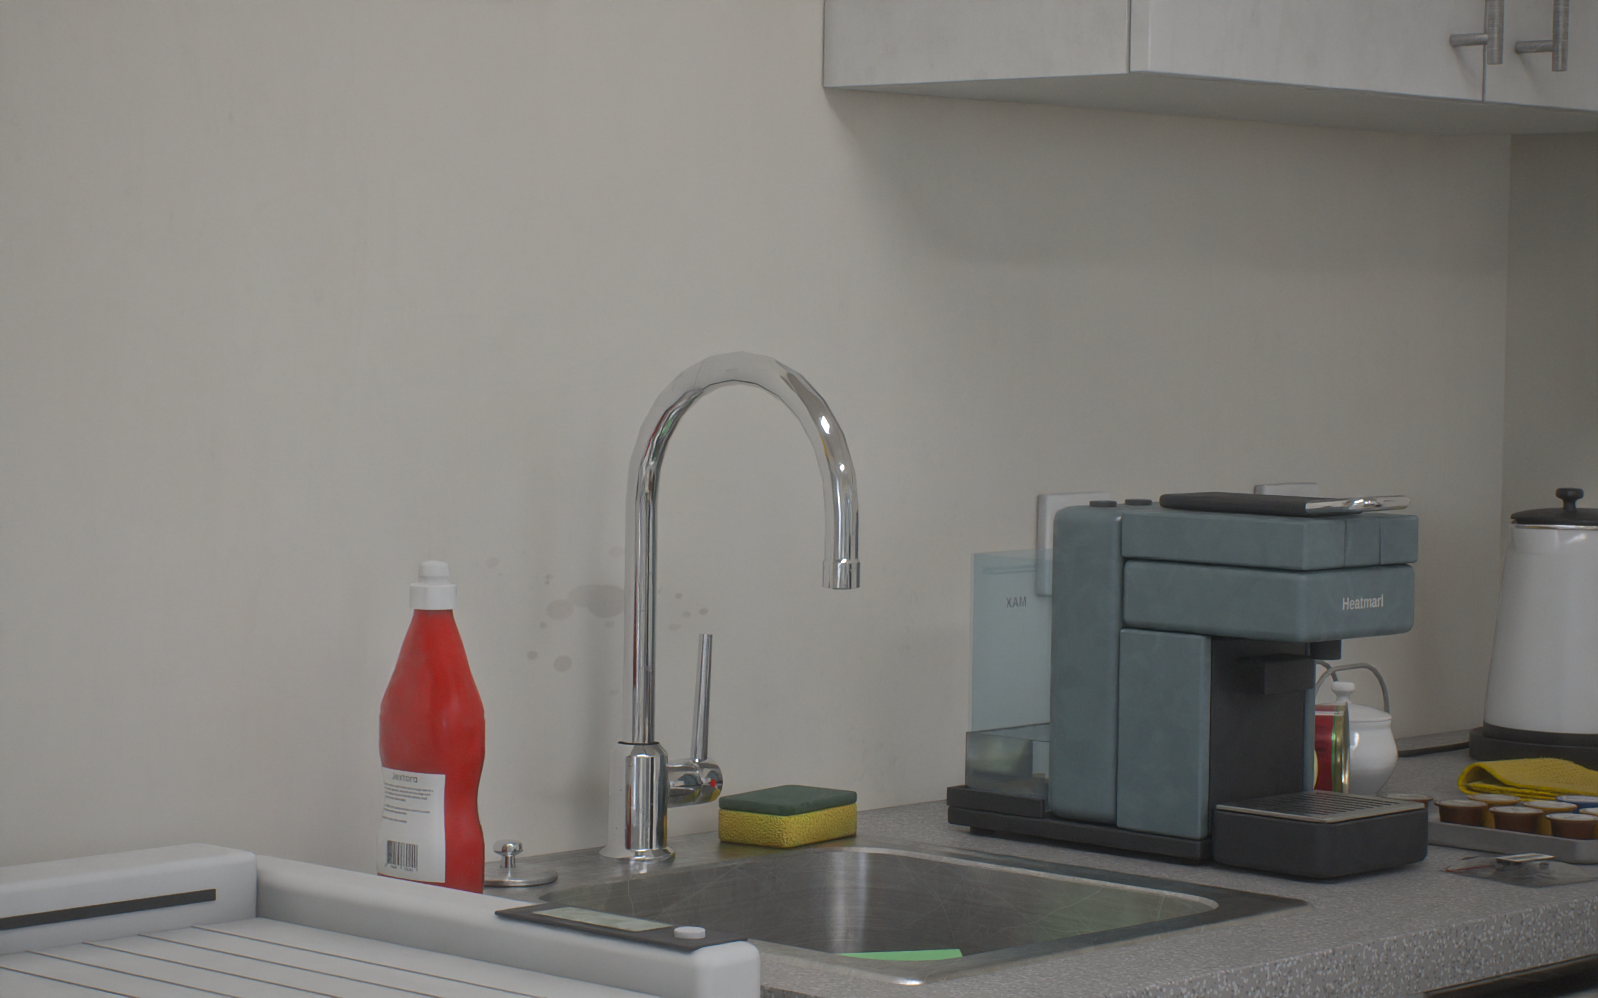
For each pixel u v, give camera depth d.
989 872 2.531
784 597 2.738
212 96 2.324
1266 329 3.175
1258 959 2.189
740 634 2.704
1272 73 2.635
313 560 2.401
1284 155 3.182
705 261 2.659
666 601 2.645
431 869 2.295
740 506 2.698
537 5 2.526
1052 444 2.965
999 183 2.900
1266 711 2.593
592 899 2.432
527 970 2.035
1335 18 2.689
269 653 2.378
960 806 2.691
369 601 2.438
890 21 2.691
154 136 2.292
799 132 2.727
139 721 2.304
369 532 2.435
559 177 2.548
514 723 2.540
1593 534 3.134
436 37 2.459
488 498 2.513
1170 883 2.454
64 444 2.252
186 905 2.162
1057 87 2.704
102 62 2.261
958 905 2.549
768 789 2.663
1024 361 2.934
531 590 2.546
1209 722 2.543
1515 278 3.447
